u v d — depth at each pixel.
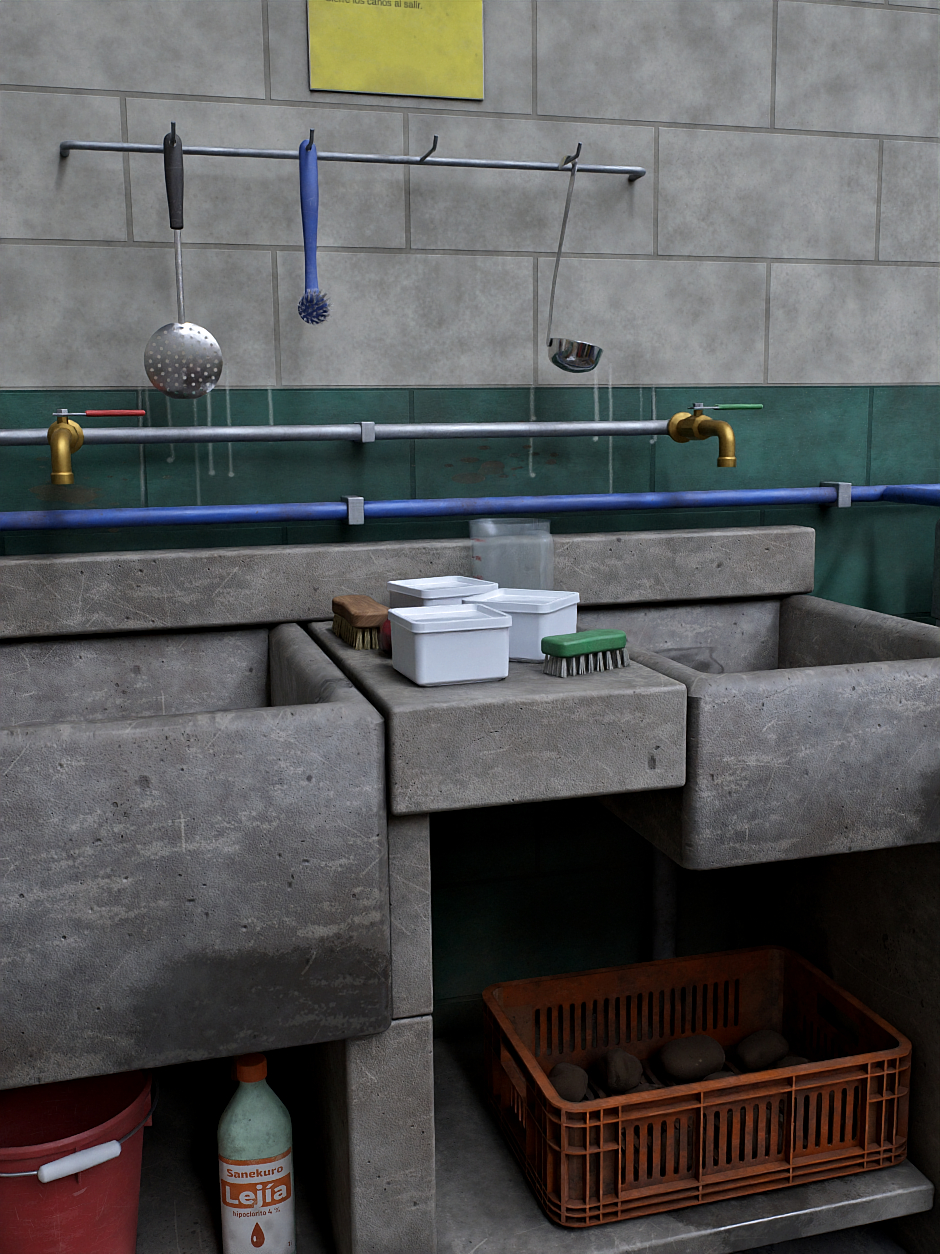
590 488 1.954
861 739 1.411
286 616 1.777
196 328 1.656
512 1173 1.654
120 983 1.218
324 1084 1.511
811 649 1.928
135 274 1.721
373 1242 1.372
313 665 1.474
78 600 1.695
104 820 1.189
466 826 1.985
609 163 1.882
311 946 1.267
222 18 1.701
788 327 2.006
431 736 1.267
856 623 1.807
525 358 1.893
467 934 2.015
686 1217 1.558
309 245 1.686
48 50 1.648
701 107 1.908
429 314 1.842
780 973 1.949
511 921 2.033
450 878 1.991
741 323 1.982
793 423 2.035
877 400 2.071
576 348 1.770
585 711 1.311
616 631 1.432
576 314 1.904
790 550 1.985
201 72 1.704
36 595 1.679
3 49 1.633
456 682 1.351
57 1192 1.345
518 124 1.835
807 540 1.990
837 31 1.950
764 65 1.926
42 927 1.189
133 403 1.746
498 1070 1.771
